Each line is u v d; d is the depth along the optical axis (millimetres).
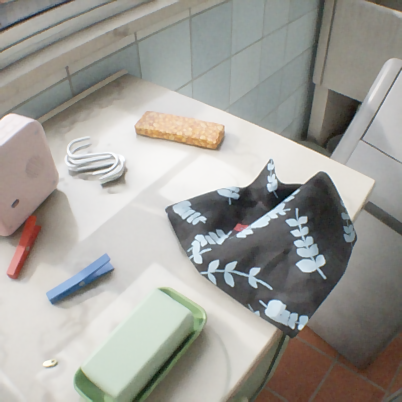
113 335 300
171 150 510
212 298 364
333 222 367
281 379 1114
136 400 294
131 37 641
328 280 319
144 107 581
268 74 1126
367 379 1092
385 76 728
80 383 299
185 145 517
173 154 505
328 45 1257
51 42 558
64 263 394
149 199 452
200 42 799
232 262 350
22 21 515
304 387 1092
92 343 335
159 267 389
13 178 387
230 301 361
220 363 321
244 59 976
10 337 337
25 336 338
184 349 312
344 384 1087
